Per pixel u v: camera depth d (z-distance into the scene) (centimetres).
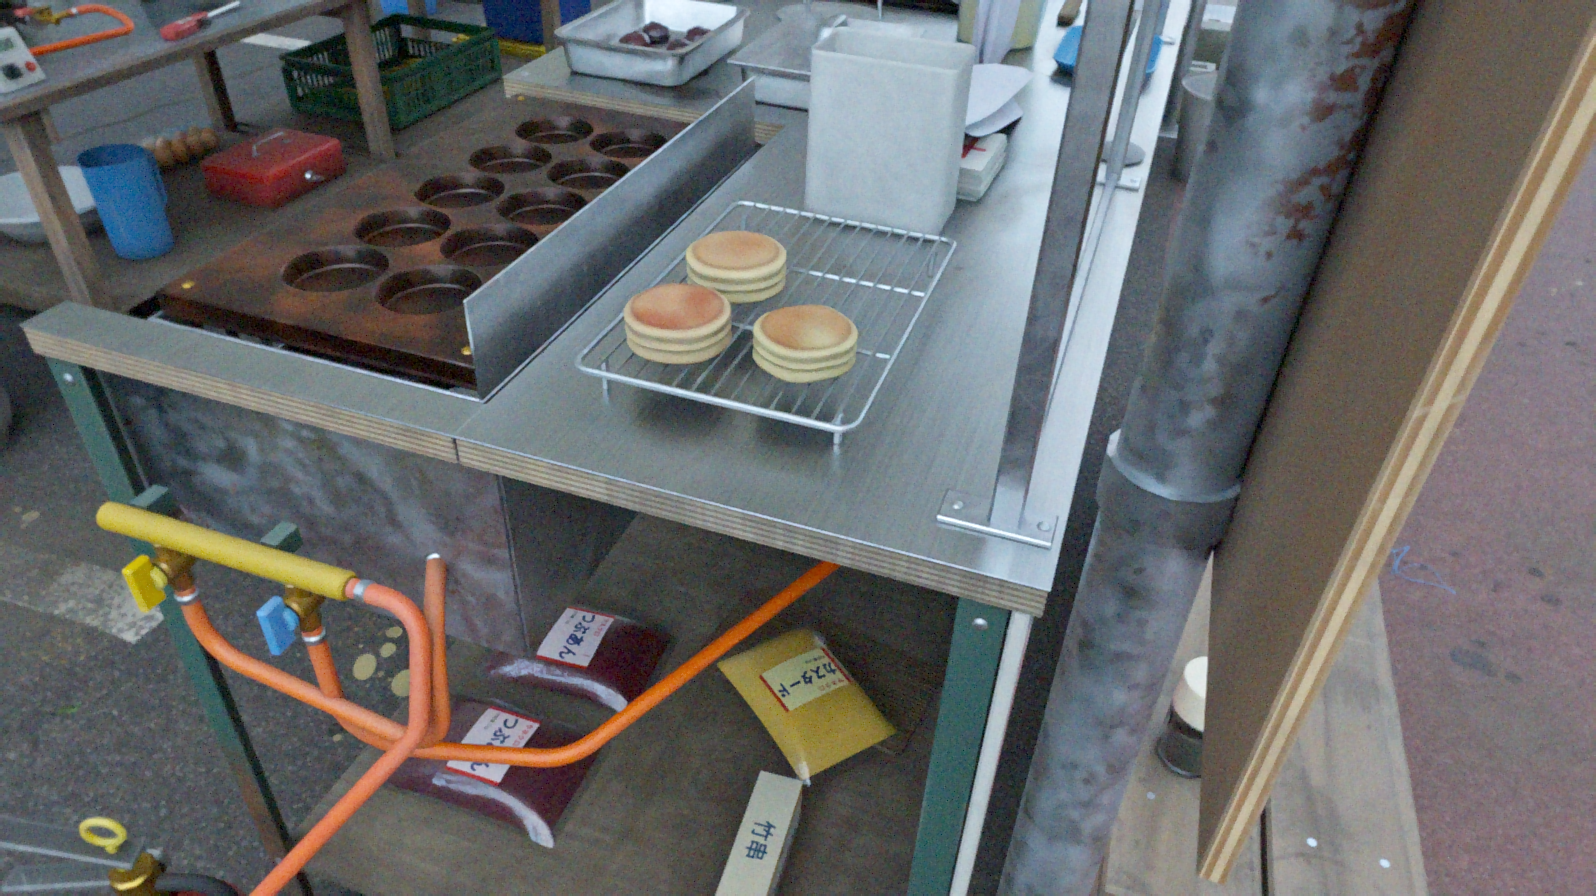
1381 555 24.6
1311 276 36.7
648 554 160.4
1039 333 56.1
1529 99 20.0
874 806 126.7
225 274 85.7
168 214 247.0
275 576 78.2
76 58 203.5
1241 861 94.5
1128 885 92.1
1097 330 84.2
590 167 109.0
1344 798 100.3
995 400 75.6
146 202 223.9
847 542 63.4
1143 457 41.4
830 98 91.9
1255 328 36.8
